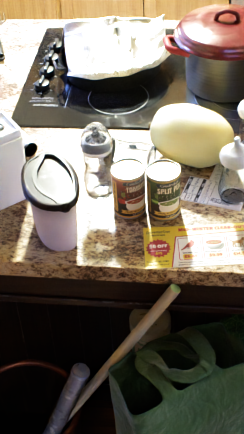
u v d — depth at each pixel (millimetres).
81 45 2071
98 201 1755
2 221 1720
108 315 2188
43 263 1616
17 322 2256
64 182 1607
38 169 1638
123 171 1655
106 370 1793
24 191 1588
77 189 1578
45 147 1918
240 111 1784
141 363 1710
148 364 1700
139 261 1607
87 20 2096
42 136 1954
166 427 1633
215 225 1675
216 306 1677
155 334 1917
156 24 2134
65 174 1626
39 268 1625
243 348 1725
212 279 1588
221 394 1668
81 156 1883
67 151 1901
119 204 1685
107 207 1738
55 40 2260
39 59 2234
